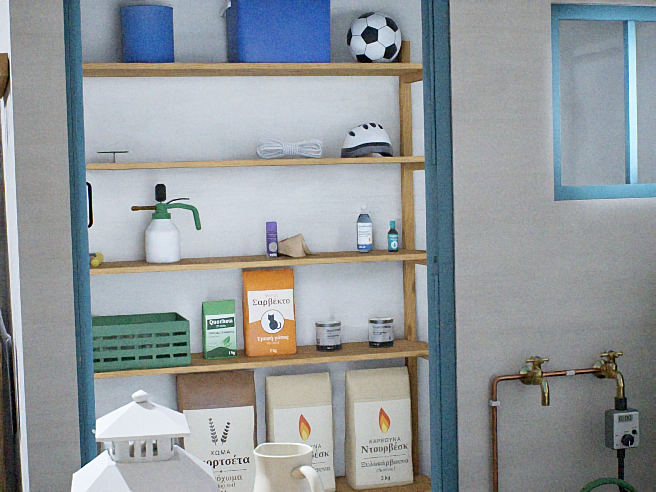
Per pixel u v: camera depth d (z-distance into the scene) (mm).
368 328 4814
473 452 3294
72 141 2953
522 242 3303
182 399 4575
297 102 4850
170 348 4432
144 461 1457
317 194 4894
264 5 4453
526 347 3323
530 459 3345
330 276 4928
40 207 2930
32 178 2921
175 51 4698
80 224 3032
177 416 1511
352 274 4955
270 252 4656
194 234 4759
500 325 3297
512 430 3325
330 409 4714
